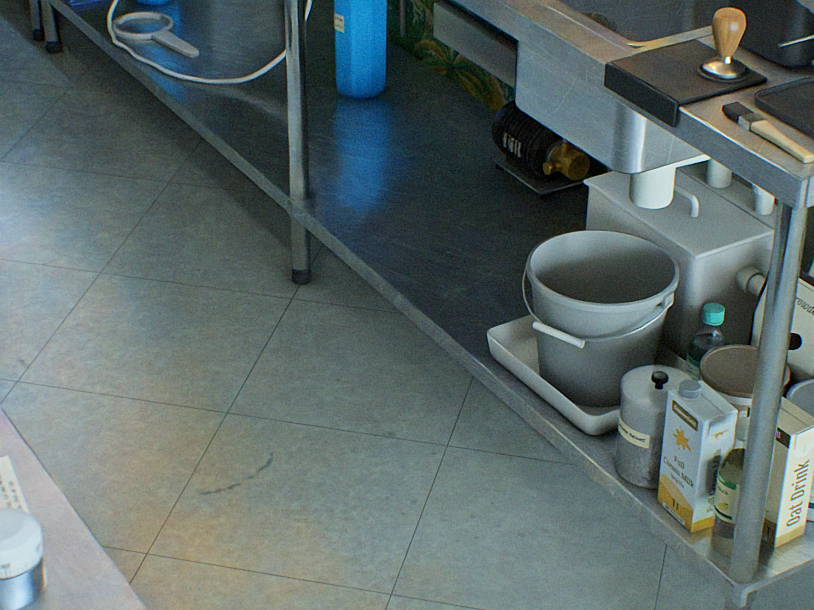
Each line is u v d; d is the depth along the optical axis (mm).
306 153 3400
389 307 3478
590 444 2780
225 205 3823
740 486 2438
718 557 2551
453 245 3304
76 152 4028
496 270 3229
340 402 3202
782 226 2208
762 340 2304
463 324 3073
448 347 3051
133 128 4134
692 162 2804
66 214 3782
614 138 2537
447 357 3330
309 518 2920
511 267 3238
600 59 2410
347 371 3287
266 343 3364
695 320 2912
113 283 3544
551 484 3004
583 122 2591
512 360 2918
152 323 3420
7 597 1376
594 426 2780
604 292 2963
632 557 2844
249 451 3074
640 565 2828
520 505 2954
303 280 3540
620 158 2545
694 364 2746
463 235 3337
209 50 4048
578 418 2797
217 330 3401
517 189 3494
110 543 2861
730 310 2946
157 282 3549
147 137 4095
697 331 2926
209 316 3444
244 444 3091
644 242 2895
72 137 4092
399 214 3403
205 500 2958
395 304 3181
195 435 3112
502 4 2579
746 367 2664
